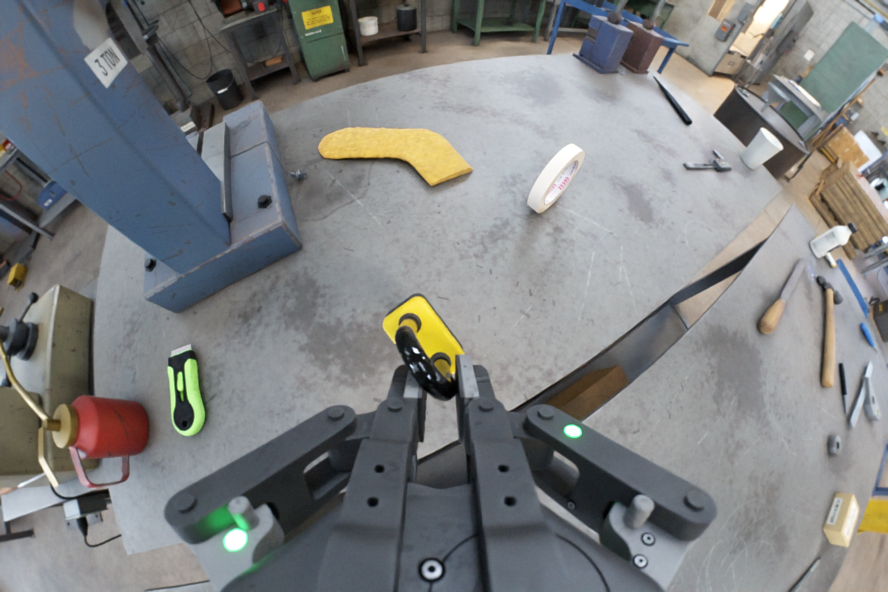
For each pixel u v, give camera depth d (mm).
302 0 1401
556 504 260
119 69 121
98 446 179
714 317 356
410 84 558
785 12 1964
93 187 141
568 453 66
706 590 191
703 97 2617
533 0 2596
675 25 3081
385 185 425
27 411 212
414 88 550
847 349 333
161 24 1231
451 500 53
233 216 314
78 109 93
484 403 85
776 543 200
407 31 2121
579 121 528
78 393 340
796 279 389
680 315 1092
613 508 51
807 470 242
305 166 442
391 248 380
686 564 214
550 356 329
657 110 600
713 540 223
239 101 1978
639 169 478
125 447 217
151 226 208
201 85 1928
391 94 538
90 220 1473
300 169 439
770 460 260
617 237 404
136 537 194
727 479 257
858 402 269
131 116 141
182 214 223
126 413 233
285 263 366
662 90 671
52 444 233
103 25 92
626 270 381
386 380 312
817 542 180
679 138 551
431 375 98
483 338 335
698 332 345
